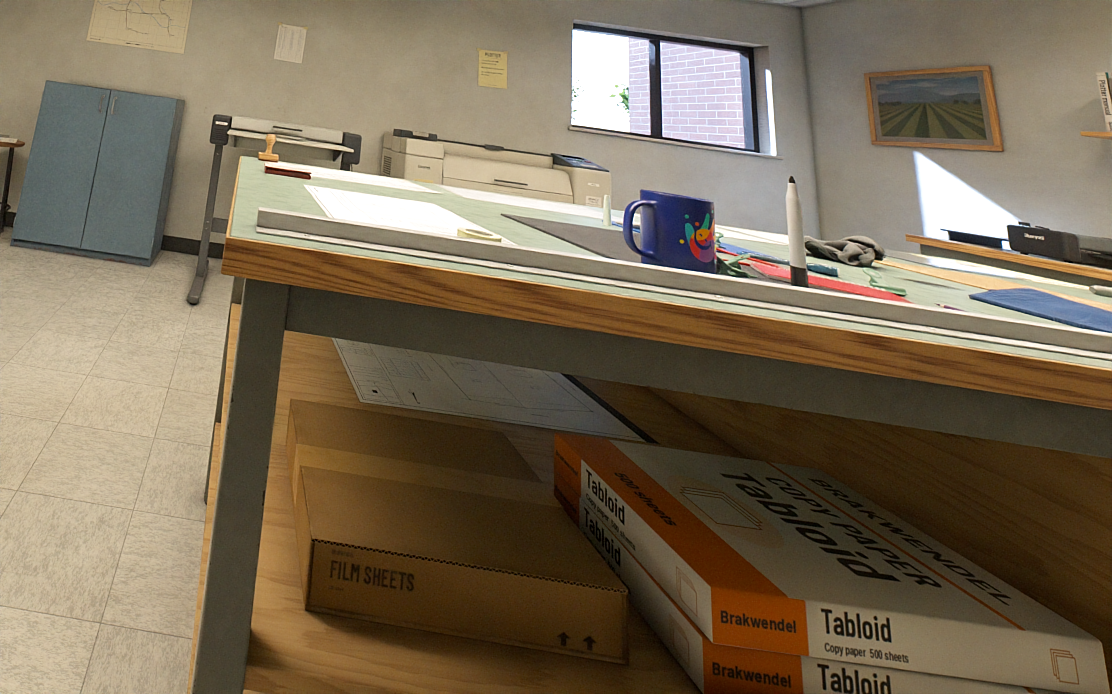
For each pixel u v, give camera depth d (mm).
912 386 579
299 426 816
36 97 3951
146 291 2882
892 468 831
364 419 862
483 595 593
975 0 3103
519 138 3889
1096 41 2634
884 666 559
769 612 565
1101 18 2628
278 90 3963
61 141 3446
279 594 603
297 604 593
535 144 3880
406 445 806
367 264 567
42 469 1441
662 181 3825
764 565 612
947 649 564
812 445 944
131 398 1841
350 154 3160
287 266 566
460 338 589
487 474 763
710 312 557
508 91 3962
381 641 564
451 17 4083
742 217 3773
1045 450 683
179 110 3696
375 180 1450
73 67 3999
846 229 3594
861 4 3691
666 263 696
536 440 1005
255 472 551
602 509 725
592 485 749
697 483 756
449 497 702
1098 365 552
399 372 1207
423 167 3254
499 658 564
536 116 3923
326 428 821
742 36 4053
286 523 710
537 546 637
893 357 548
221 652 518
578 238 892
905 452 818
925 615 571
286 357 1203
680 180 3827
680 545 625
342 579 596
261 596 597
